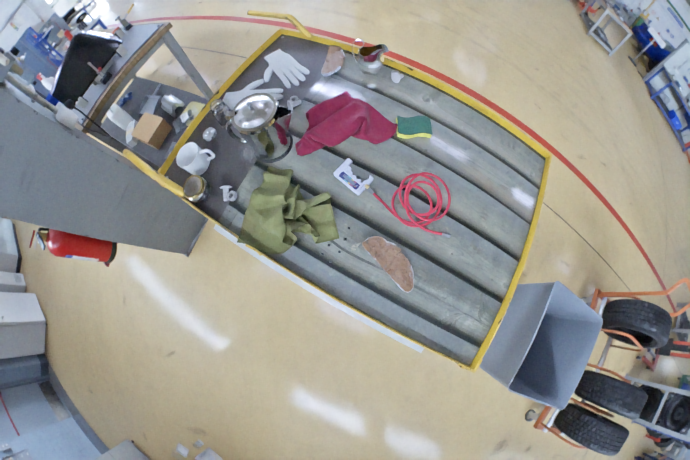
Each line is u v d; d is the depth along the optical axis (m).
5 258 1.176
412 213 0.657
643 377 1.004
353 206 0.671
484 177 0.673
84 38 0.456
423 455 1.164
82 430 1.028
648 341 0.618
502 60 1.637
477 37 1.692
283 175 0.670
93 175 0.585
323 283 0.641
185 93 1.505
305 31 0.734
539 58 1.660
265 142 0.594
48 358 1.297
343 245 0.655
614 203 1.378
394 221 0.661
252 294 1.384
